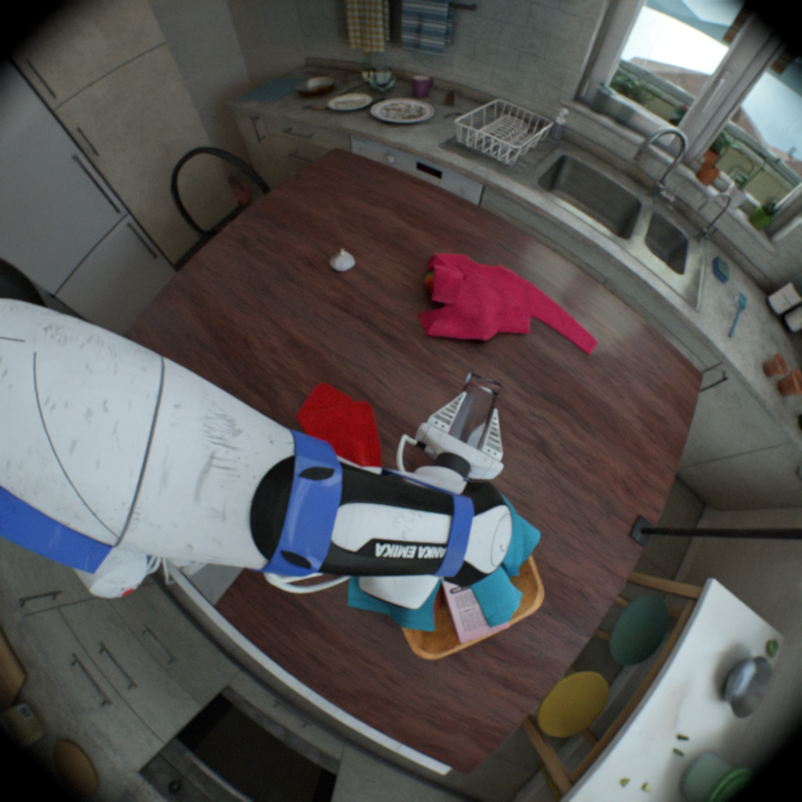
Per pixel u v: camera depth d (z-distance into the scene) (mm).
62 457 79
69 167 766
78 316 1654
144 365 122
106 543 103
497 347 766
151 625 910
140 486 106
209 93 1433
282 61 1328
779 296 717
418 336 772
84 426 87
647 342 783
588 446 695
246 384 734
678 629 662
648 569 1315
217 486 130
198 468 126
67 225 916
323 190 937
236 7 1015
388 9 827
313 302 799
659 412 720
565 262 856
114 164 974
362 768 845
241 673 1046
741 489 1025
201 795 413
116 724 444
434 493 211
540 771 950
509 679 532
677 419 714
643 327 798
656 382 746
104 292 1319
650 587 923
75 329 96
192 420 132
